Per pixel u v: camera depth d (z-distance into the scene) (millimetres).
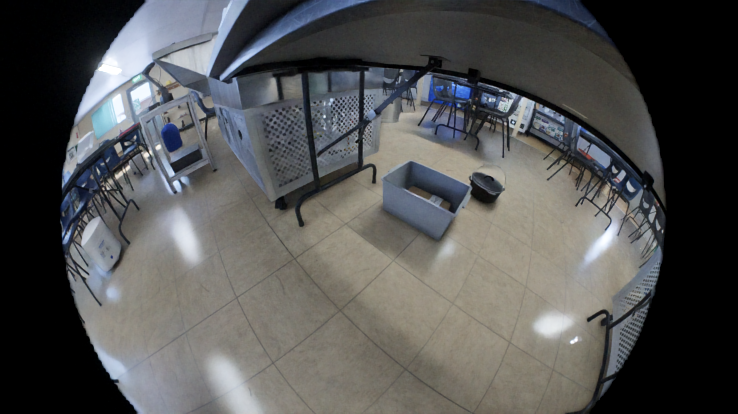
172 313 437
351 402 345
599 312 300
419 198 735
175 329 393
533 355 365
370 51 361
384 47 291
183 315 449
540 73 138
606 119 102
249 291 592
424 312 567
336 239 812
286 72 536
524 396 255
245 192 1068
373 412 321
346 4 57
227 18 79
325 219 904
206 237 768
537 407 192
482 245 789
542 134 3069
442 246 789
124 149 1206
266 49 135
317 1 63
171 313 435
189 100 839
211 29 1769
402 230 861
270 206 968
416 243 803
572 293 505
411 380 395
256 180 904
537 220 929
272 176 749
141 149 2625
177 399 181
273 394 334
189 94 813
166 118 2926
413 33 162
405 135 1919
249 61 184
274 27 100
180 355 326
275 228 846
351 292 627
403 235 838
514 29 63
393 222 900
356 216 926
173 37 1162
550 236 815
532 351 379
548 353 345
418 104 3794
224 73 292
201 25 1384
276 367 404
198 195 1045
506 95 1271
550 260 682
